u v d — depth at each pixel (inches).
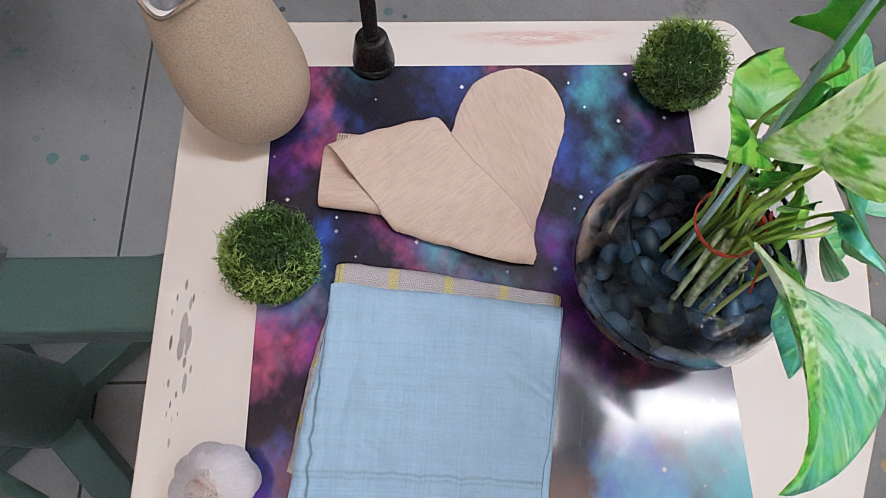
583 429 15.86
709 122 18.90
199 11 13.31
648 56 17.96
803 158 9.06
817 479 7.75
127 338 19.92
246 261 15.58
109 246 53.03
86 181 54.96
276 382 16.14
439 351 15.77
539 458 15.13
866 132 8.29
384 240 17.45
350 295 15.78
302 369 16.26
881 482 47.72
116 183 54.94
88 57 59.12
